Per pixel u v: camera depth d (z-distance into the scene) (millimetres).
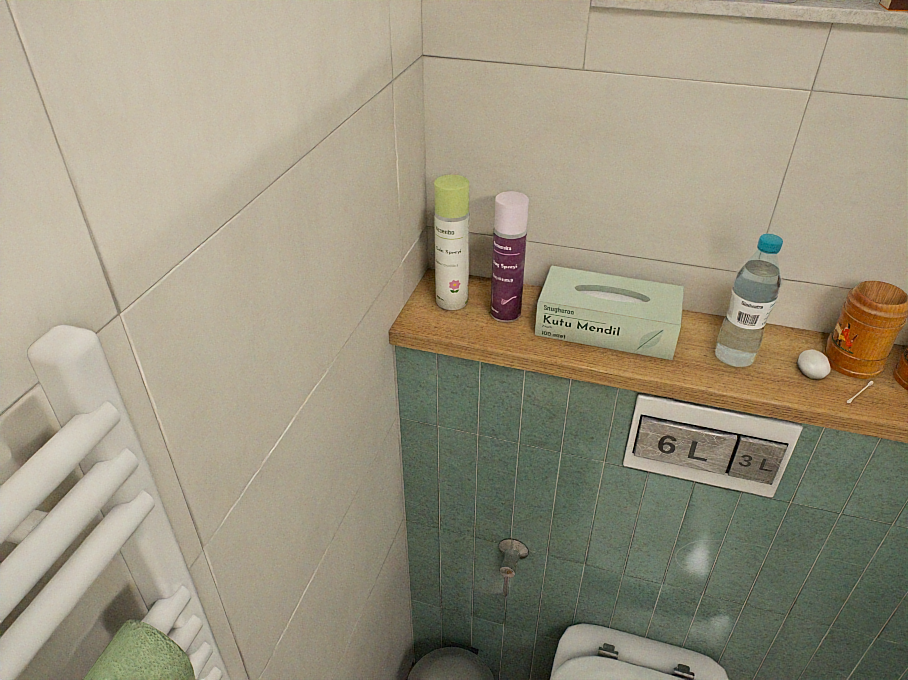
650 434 1139
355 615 1298
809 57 955
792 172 1049
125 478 458
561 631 1585
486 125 1143
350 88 876
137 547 506
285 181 763
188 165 597
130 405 581
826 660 1377
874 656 1330
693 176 1095
